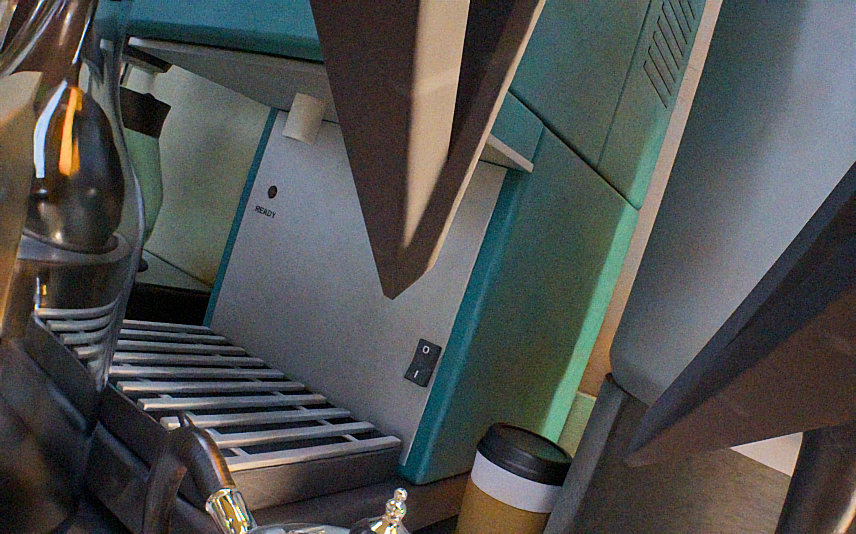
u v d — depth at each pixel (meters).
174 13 0.344
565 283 0.527
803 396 0.057
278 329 0.501
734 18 0.304
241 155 0.696
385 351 0.450
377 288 0.458
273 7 0.301
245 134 0.697
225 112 0.719
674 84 0.608
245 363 0.478
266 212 0.519
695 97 0.340
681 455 0.073
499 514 0.392
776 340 0.057
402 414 0.438
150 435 0.320
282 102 0.476
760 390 0.060
